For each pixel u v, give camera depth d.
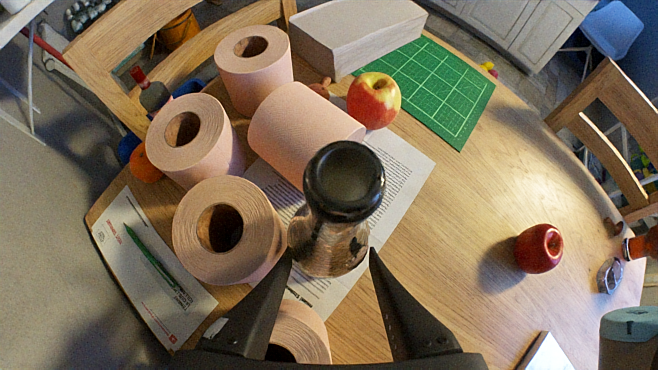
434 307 0.288
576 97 0.326
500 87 0.429
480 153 0.370
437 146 0.371
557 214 0.335
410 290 0.297
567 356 0.241
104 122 0.931
